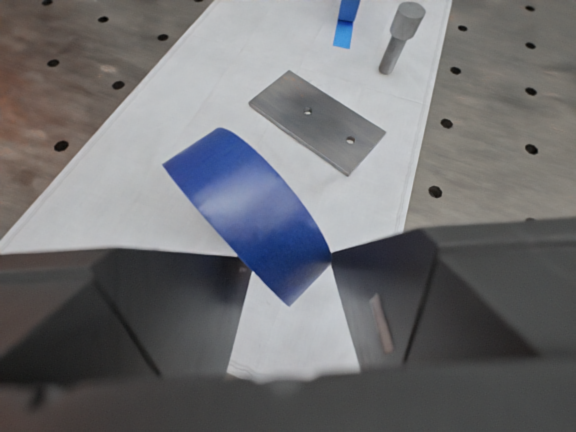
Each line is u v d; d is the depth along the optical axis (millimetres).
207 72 272
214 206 84
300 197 216
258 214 86
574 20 334
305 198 215
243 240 84
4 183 213
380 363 52
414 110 260
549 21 331
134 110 248
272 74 274
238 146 94
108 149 229
